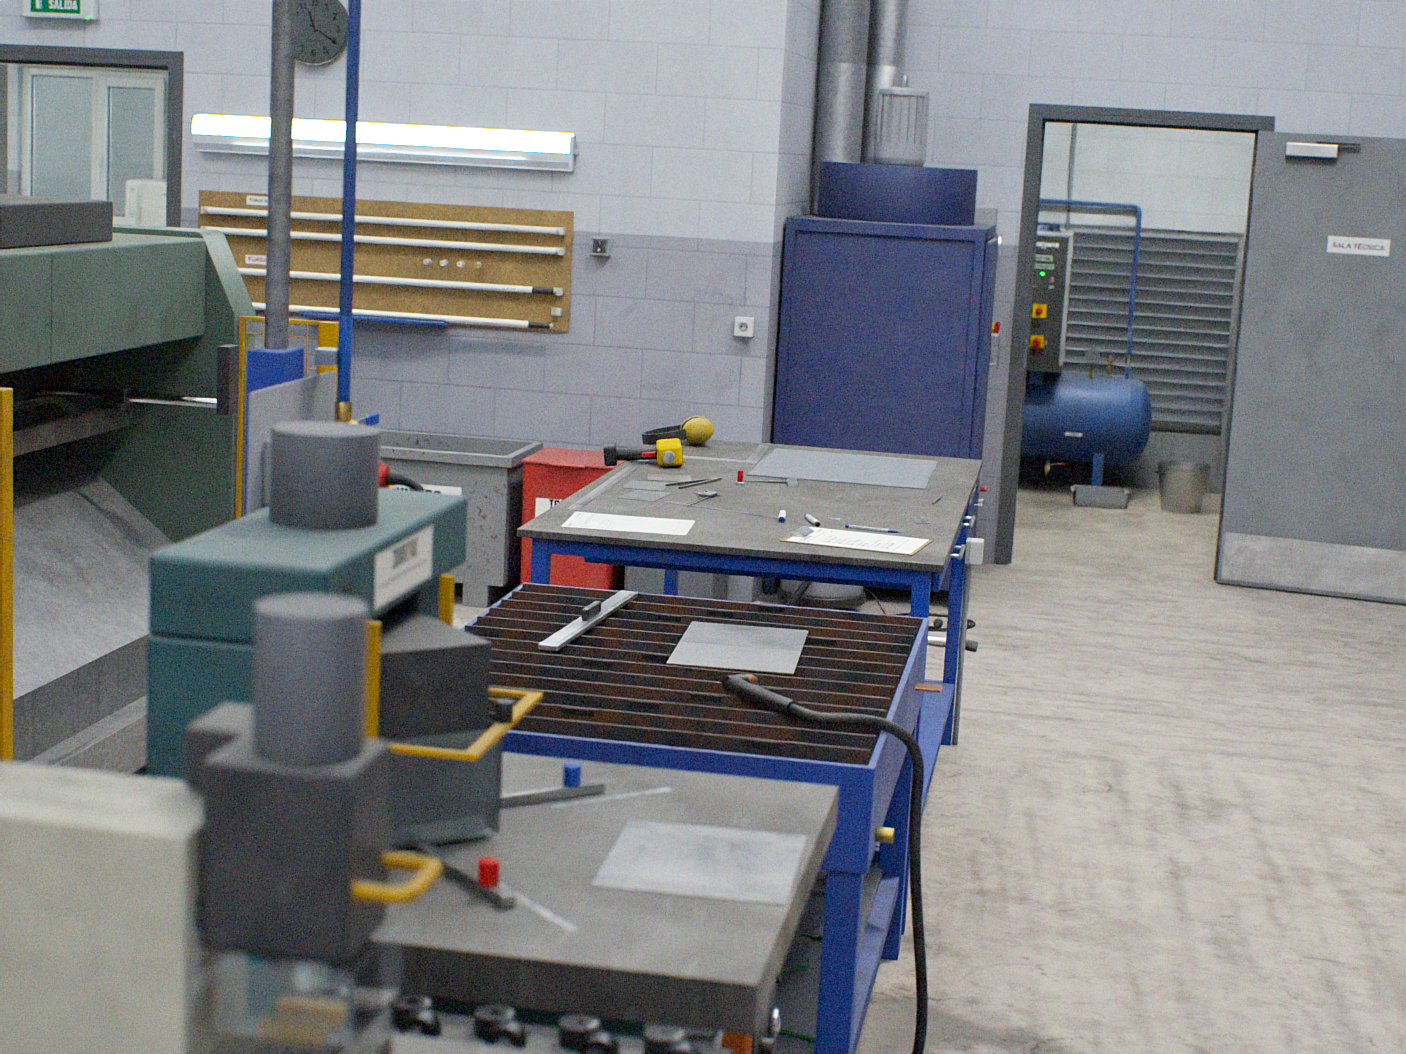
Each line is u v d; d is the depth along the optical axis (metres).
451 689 2.792
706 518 5.430
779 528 5.343
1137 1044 4.590
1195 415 12.715
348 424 2.858
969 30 9.711
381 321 8.936
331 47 8.765
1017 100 9.723
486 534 8.479
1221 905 5.501
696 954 2.482
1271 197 9.542
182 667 2.569
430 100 8.756
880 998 4.771
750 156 8.571
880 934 4.592
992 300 9.397
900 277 8.799
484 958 2.453
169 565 2.551
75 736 6.030
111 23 8.934
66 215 6.176
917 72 9.779
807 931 4.543
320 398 3.607
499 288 8.779
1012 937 5.194
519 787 3.087
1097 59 9.636
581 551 5.158
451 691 2.793
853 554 5.047
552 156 8.603
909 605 9.023
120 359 7.049
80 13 8.885
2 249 5.827
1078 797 6.387
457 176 8.786
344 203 3.521
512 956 2.447
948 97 9.773
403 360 8.946
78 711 6.061
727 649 4.449
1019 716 7.295
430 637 2.825
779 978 3.600
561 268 8.760
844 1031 3.787
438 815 2.813
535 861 2.773
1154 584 9.781
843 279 8.840
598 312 8.775
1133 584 9.753
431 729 2.785
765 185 8.579
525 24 8.641
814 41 9.358
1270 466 9.707
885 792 4.005
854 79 9.402
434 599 3.083
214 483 7.061
